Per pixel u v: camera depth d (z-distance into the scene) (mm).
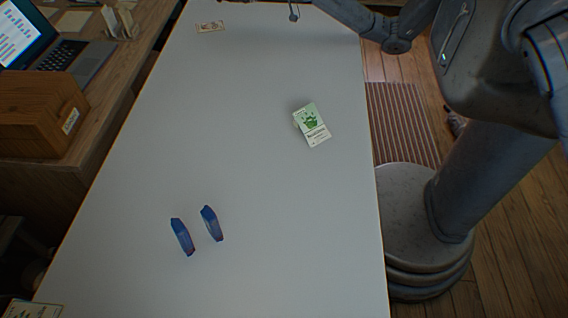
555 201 1764
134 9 1470
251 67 1191
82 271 736
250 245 777
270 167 917
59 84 940
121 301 698
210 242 780
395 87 2314
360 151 956
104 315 681
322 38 1310
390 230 1342
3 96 907
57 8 1466
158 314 683
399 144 1995
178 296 705
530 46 527
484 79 699
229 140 977
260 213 829
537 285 1492
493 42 635
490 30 624
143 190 867
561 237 1637
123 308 689
